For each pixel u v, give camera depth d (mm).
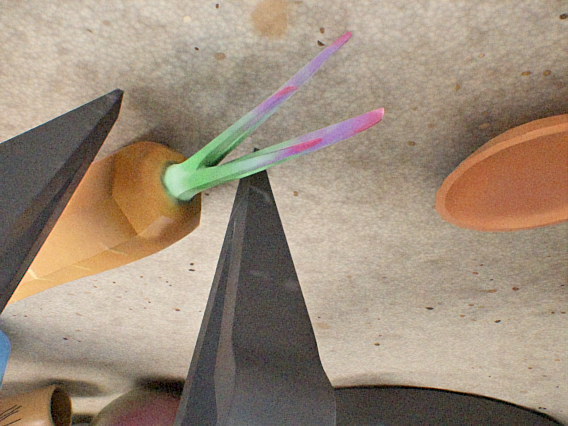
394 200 187
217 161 153
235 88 155
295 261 222
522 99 149
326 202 191
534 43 136
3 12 143
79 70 155
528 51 138
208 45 144
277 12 135
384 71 146
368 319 255
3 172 126
